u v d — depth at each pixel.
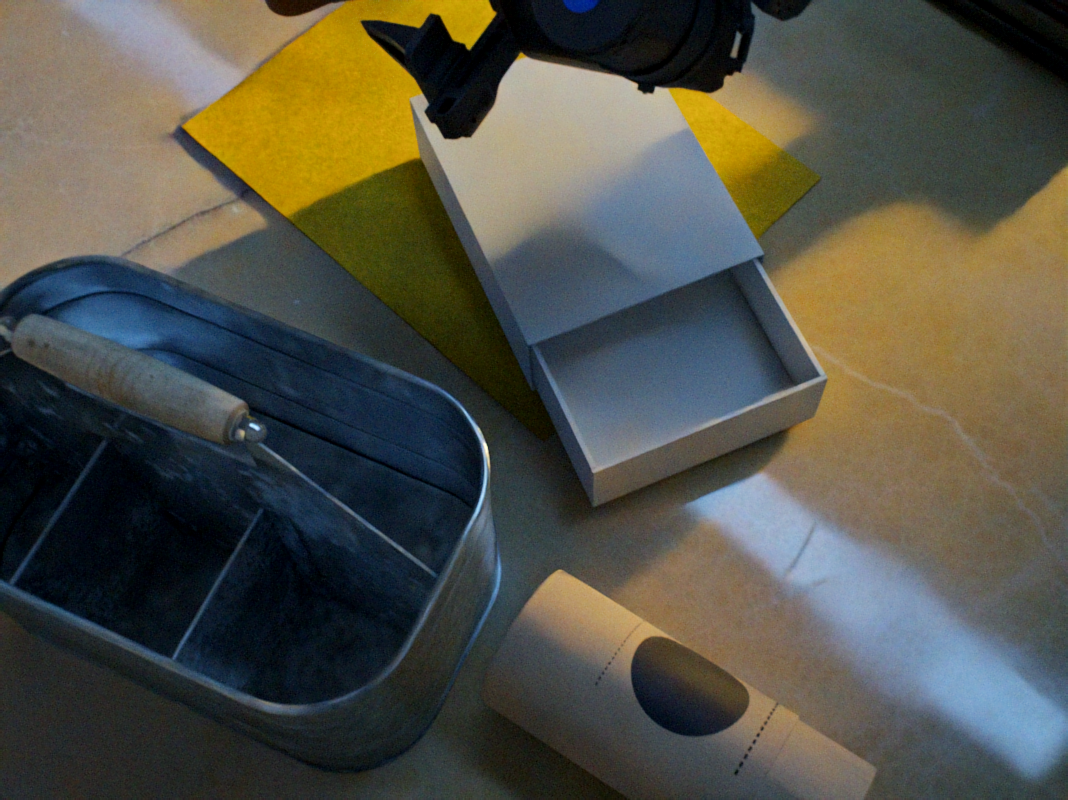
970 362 0.830
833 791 0.644
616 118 0.843
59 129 0.924
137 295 0.743
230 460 0.618
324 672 0.751
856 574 0.772
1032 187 0.885
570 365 0.824
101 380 0.569
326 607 0.767
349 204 0.890
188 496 0.711
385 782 0.728
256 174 0.902
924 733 0.732
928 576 0.771
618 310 0.783
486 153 0.834
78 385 0.577
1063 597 0.764
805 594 0.768
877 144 0.903
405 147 0.909
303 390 0.758
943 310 0.847
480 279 0.855
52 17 0.968
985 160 0.895
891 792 0.719
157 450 0.659
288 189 0.896
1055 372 0.826
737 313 0.837
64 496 0.801
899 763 0.726
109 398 0.573
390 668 0.613
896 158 0.898
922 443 0.807
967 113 0.912
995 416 0.814
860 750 0.729
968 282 0.855
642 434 0.803
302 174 0.901
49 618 0.662
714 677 0.678
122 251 0.880
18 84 0.942
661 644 0.686
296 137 0.915
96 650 0.702
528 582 0.775
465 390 0.830
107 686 0.755
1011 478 0.796
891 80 0.926
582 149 0.834
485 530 0.684
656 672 0.670
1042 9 0.897
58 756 0.739
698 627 0.761
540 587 0.694
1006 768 0.724
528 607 0.685
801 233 0.874
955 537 0.781
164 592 0.774
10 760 0.738
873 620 0.760
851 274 0.860
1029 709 0.737
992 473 0.798
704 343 0.829
